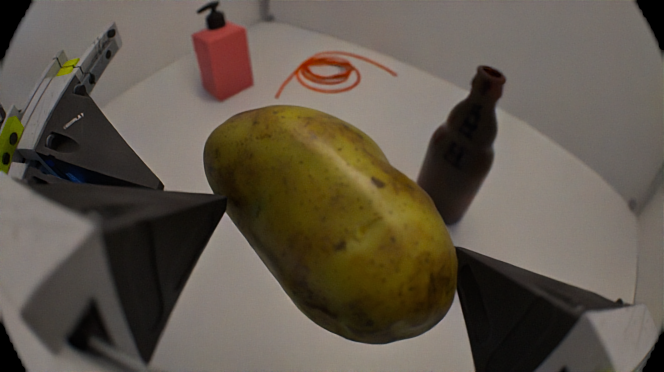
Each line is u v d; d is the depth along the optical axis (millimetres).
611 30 255
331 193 80
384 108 510
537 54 410
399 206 79
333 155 85
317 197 81
